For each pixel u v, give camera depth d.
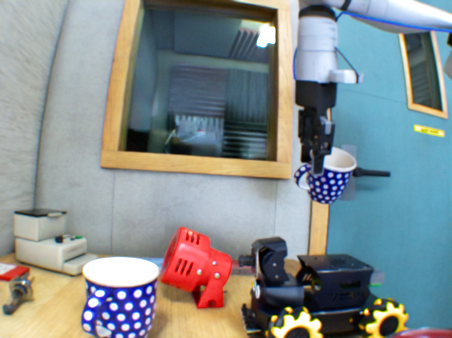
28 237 0.470
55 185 0.675
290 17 0.812
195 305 0.410
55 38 0.683
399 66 0.894
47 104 0.683
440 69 0.936
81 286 0.427
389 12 0.339
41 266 0.464
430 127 0.903
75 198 0.683
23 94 0.566
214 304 0.414
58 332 0.269
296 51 0.445
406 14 0.330
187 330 0.327
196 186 0.740
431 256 0.870
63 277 0.452
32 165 0.648
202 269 0.389
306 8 0.411
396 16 0.338
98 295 0.236
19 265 0.461
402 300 0.835
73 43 0.705
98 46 0.718
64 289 0.400
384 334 0.266
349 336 0.305
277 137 0.778
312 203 0.782
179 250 0.387
